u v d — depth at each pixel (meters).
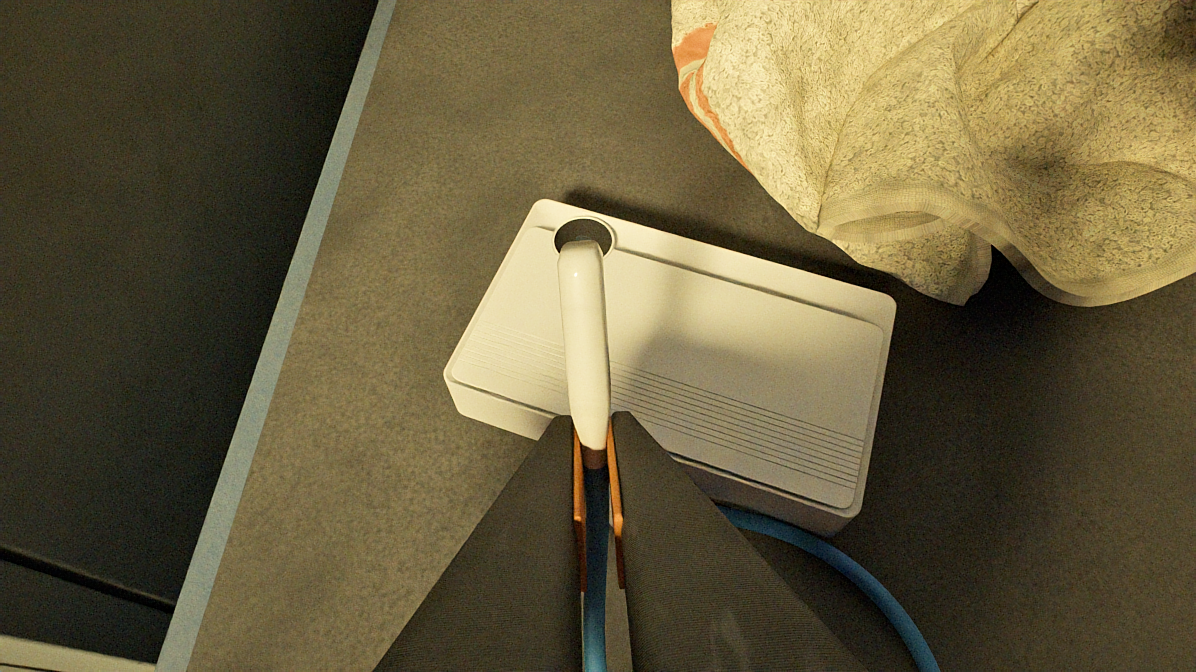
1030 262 0.202
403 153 0.259
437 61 0.286
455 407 0.207
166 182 0.248
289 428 0.203
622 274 0.204
